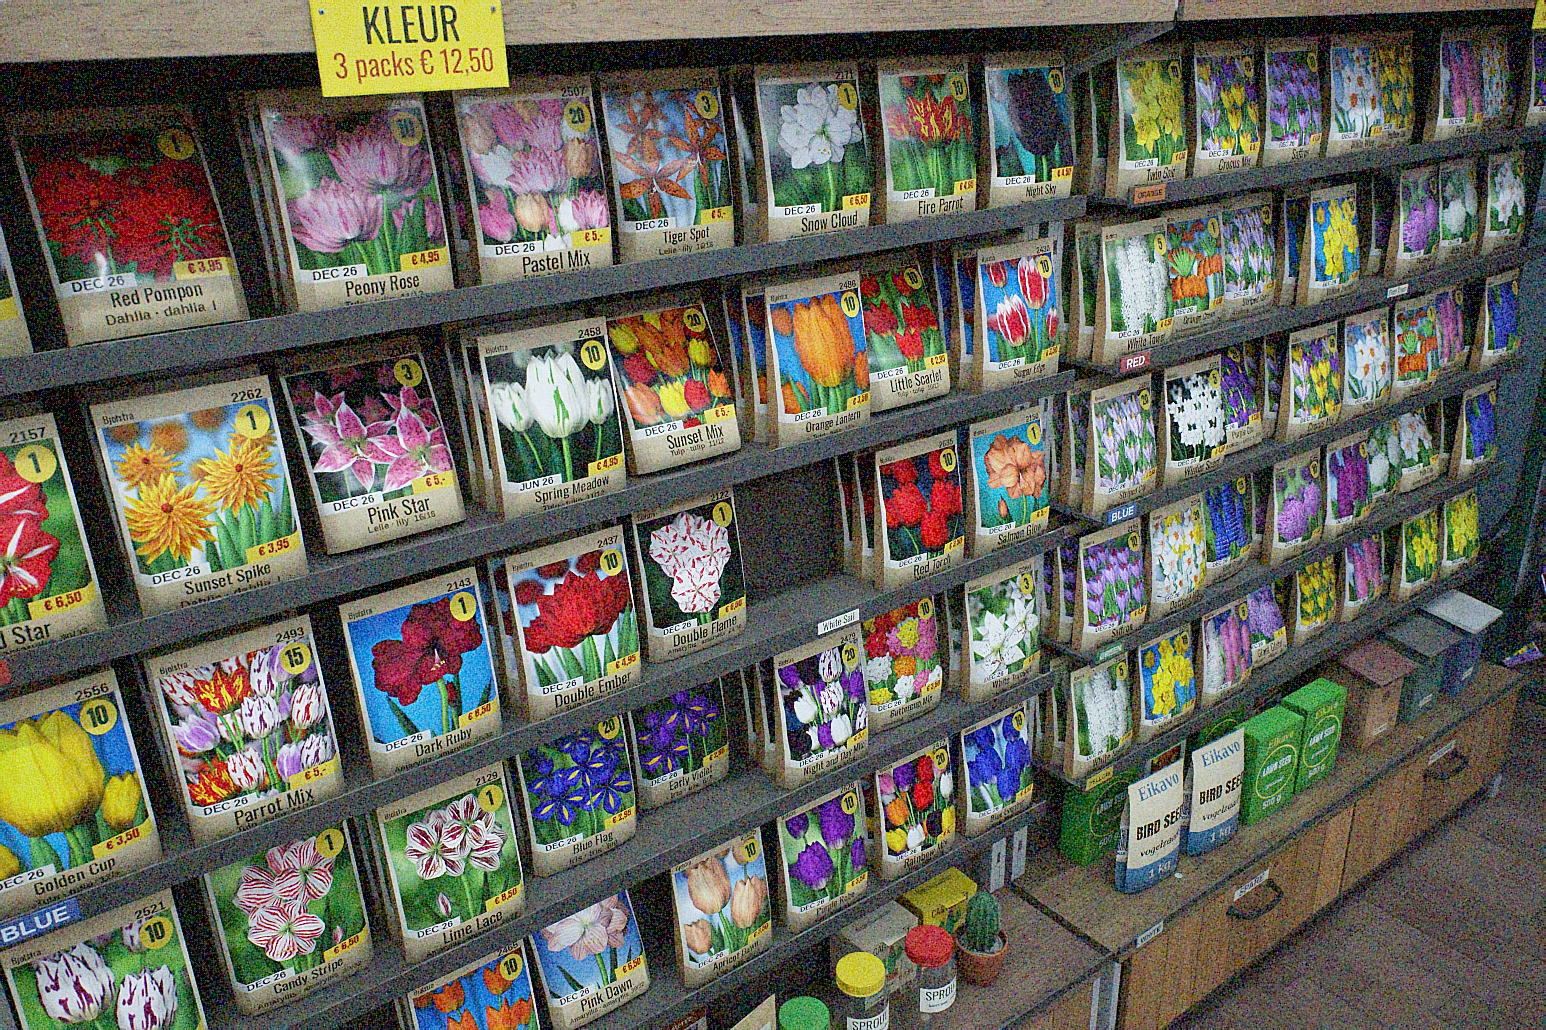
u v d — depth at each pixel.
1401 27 2.292
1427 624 2.749
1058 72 1.645
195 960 1.369
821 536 1.765
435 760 1.317
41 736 1.106
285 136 1.088
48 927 1.117
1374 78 2.081
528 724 1.414
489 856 1.420
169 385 1.141
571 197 1.241
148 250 1.066
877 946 1.954
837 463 1.730
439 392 1.352
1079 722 2.100
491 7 1.027
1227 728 2.486
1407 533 2.689
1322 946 2.567
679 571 1.518
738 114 1.420
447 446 1.310
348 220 1.116
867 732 1.750
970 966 2.008
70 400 1.136
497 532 1.282
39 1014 1.168
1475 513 2.853
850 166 1.444
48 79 1.056
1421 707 2.745
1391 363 2.424
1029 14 1.402
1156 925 2.127
